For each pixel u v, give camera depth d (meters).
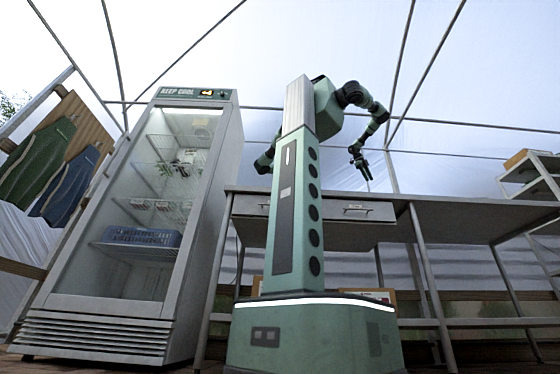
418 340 1.578
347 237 1.444
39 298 0.979
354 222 1.271
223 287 1.628
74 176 1.786
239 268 1.674
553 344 1.588
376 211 1.297
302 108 1.046
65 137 1.693
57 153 1.644
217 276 1.059
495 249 1.860
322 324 0.485
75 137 1.821
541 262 1.844
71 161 1.774
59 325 0.946
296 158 0.875
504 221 1.541
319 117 1.163
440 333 0.977
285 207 0.785
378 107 1.360
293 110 1.091
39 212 1.524
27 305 1.532
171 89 1.886
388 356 0.550
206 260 1.407
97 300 0.995
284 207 0.789
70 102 1.752
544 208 1.376
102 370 0.863
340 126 1.216
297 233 0.699
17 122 1.432
